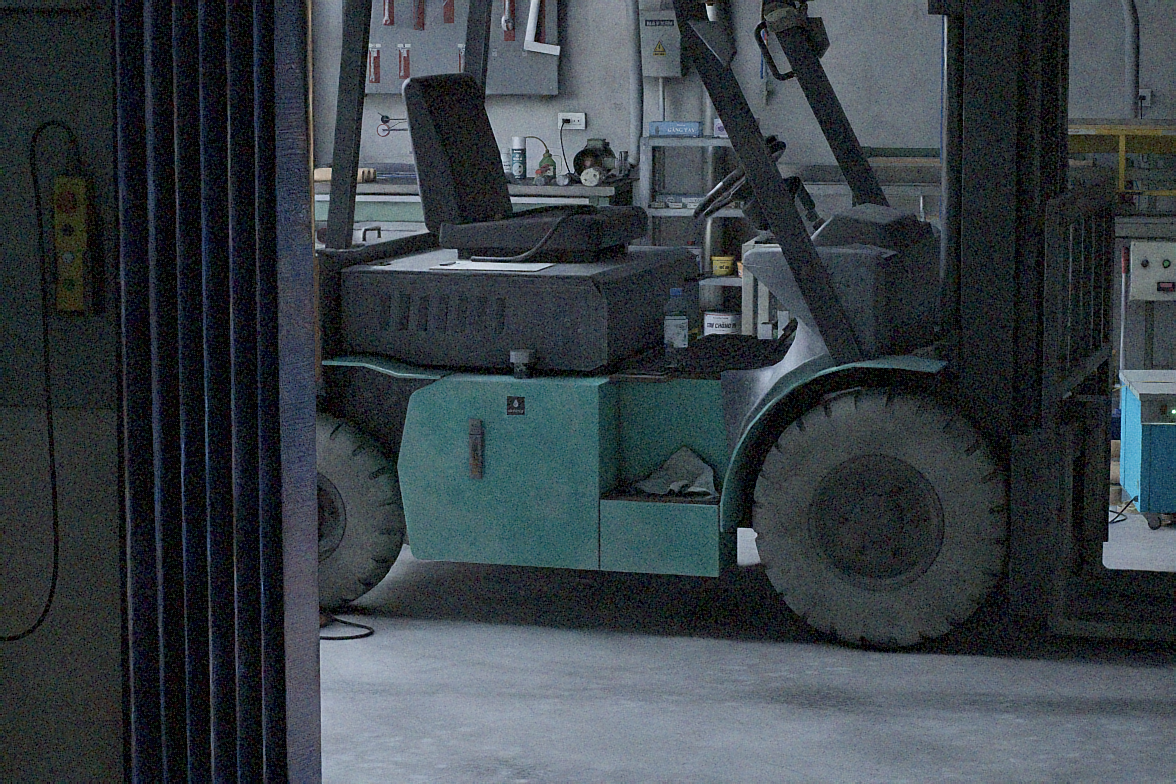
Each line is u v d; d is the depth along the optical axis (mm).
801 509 7770
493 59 13560
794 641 7876
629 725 6982
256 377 5394
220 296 5358
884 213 8203
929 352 7822
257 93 5233
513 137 13342
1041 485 7605
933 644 7834
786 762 6644
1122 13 13068
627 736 6880
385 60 13661
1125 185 11747
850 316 7754
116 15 5258
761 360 8218
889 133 13339
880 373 8655
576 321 8004
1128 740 6826
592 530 7945
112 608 5667
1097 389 8525
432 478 8064
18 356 5618
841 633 7774
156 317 5327
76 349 5593
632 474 8084
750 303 11786
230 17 5232
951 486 7636
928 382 7877
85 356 5591
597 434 7908
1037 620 7831
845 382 7888
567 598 8438
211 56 5282
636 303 8232
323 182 13156
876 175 11812
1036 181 7789
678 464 8026
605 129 13593
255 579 5424
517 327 8056
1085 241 8121
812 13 13339
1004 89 7692
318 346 5369
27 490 5671
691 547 7868
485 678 7462
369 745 6802
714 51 7704
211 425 5344
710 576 7865
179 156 5287
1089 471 8353
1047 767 6592
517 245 8334
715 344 8589
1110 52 13100
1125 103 12736
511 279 8044
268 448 5336
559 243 8296
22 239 5587
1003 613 8219
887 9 13270
